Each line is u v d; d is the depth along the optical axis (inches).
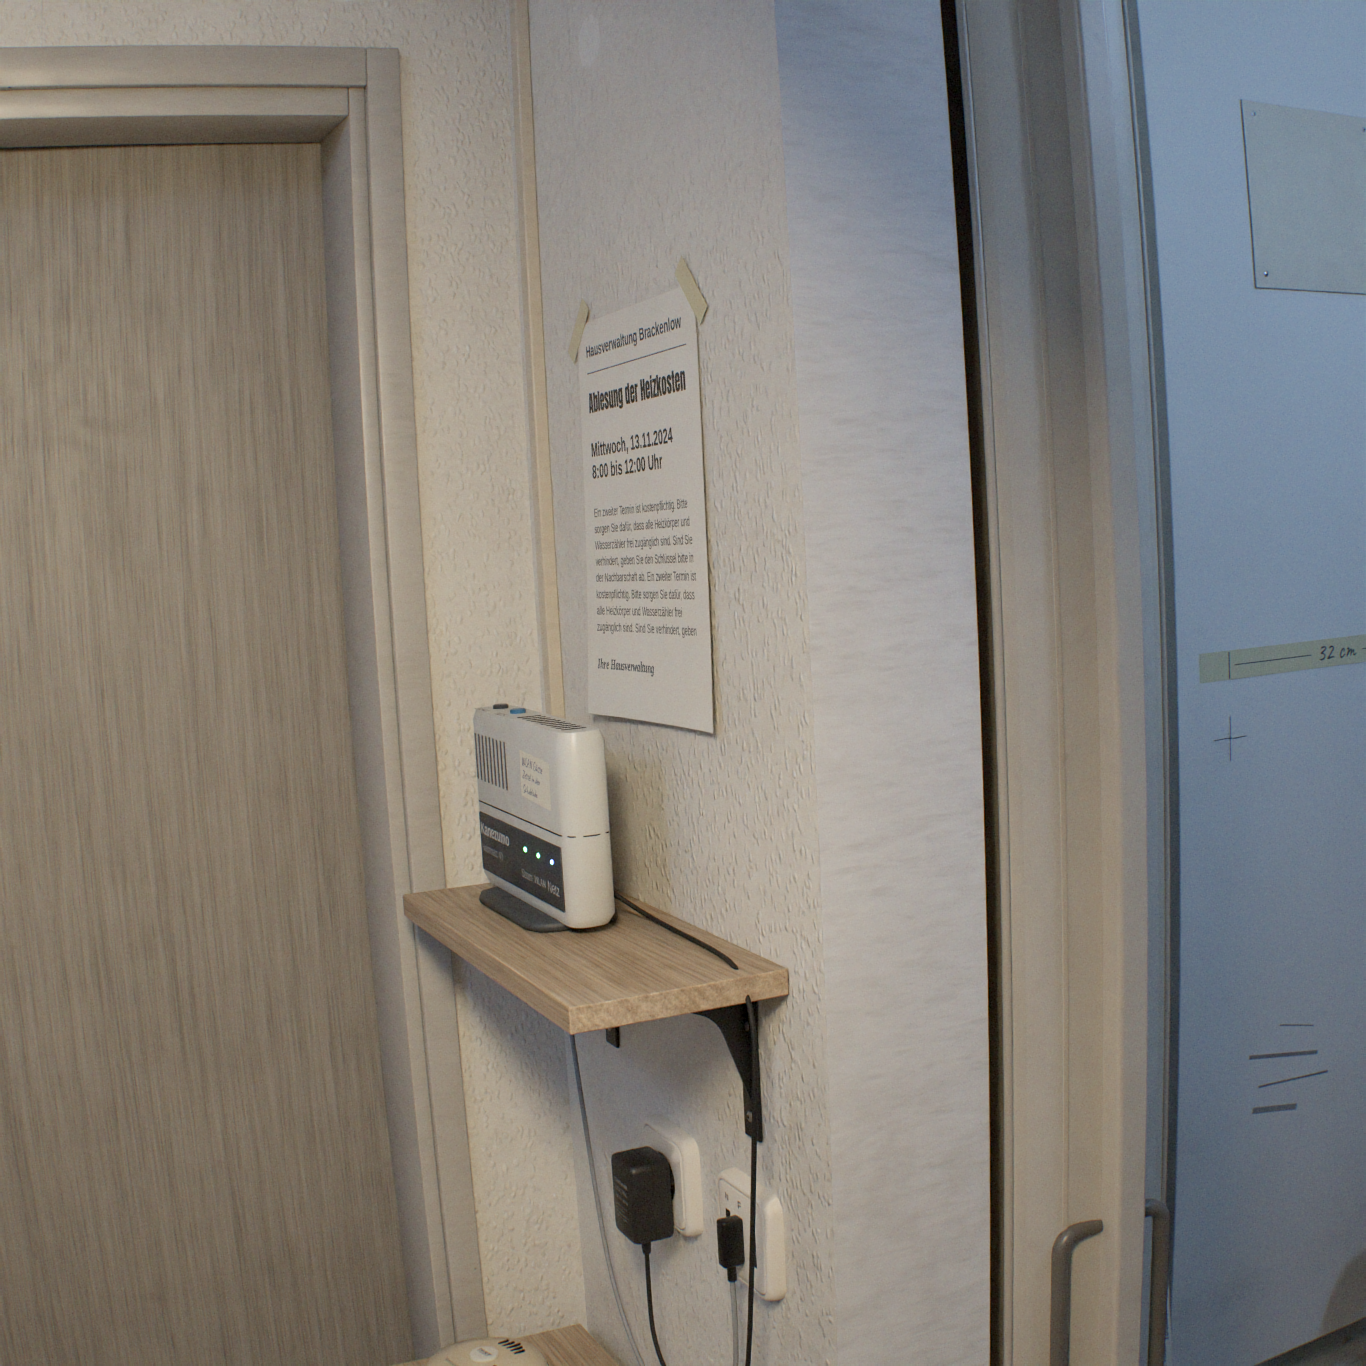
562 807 46.46
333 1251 59.91
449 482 55.69
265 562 57.67
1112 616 42.51
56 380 54.69
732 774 44.86
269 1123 58.82
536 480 54.77
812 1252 42.97
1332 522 69.34
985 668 44.85
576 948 45.81
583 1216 58.63
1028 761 42.87
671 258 45.48
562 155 51.85
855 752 41.21
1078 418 42.56
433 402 55.29
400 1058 57.33
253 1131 58.62
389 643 55.12
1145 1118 44.00
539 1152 58.36
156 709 56.63
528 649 57.19
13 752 54.95
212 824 57.54
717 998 42.03
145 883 56.81
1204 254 65.62
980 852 42.94
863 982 41.71
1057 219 42.05
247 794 57.93
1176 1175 67.94
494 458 56.29
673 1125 50.33
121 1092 56.85
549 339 54.05
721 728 45.22
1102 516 42.48
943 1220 43.24
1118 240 41.90
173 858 57.12
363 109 53.59
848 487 40.71
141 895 56.79
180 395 56.23
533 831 48.64
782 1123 43.93
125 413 55.61
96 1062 56.49
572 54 50.50
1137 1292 44.39
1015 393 42.07
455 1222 56.71
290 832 58.54
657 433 47.05
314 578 58.31
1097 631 43.08
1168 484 65.51
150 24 50.48
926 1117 42.78
